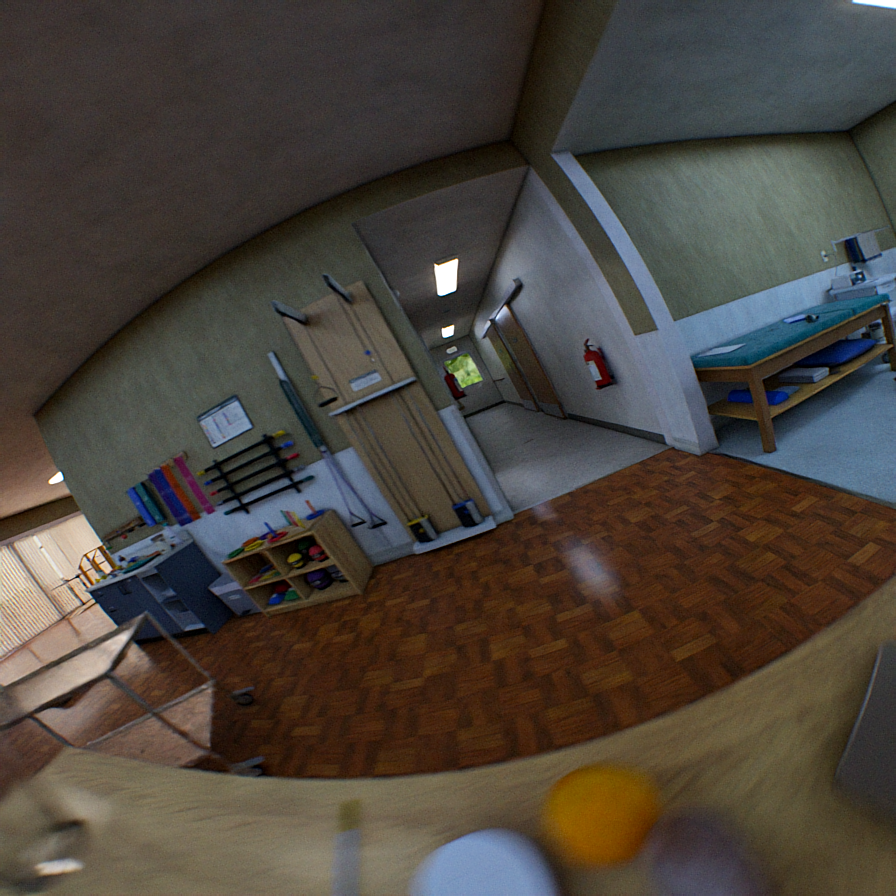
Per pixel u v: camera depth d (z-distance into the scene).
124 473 2.352
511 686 0.966
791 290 1.928
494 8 0.650
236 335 2.101
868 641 0.154
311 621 1.913
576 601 1.280
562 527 1.950
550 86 1.061
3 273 0.875
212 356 2.133
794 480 1.233
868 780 0.070
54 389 2.135
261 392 2.194
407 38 0.750
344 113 1.131
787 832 0.075
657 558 1.298
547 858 0.120
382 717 0.984
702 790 0.129
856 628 0.172
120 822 0.171
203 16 0.406
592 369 2.706
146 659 1.913
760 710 0.165
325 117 1.116
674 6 0.513
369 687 1.176
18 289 1.026
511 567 1.759
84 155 0.667
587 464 2.756
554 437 4.049
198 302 2.038
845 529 0.813
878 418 1.175
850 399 1.502
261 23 0.506
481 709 0.904
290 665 1.481
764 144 1.593
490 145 1.767
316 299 2.052
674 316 2.042
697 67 0.864
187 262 1.814
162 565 2.027
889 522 0.694
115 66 0.427
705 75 0.922
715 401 2.167
